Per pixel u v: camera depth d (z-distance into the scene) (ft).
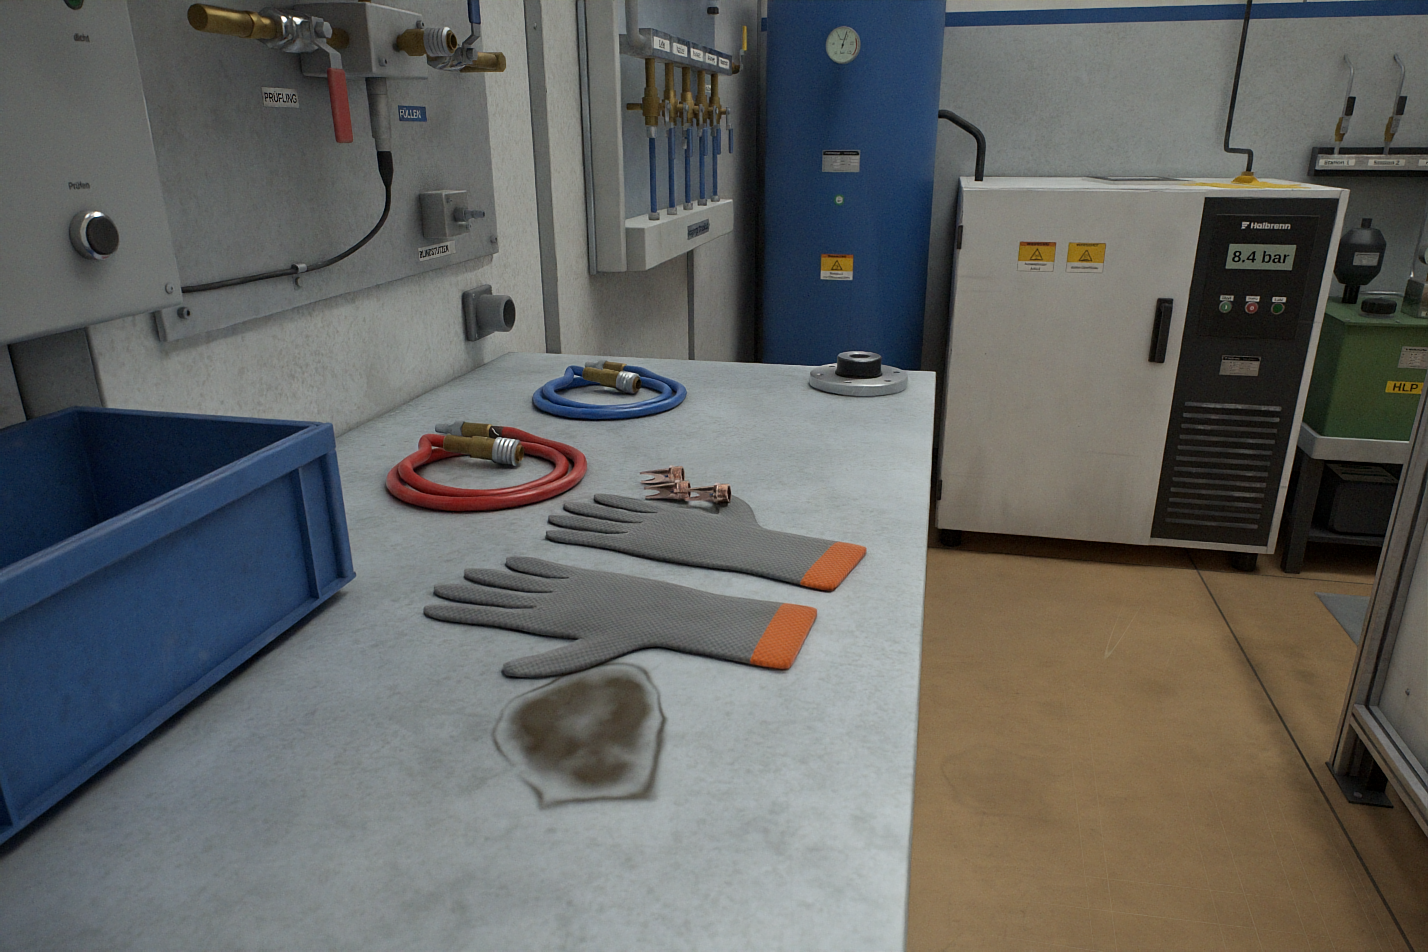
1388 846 5.405
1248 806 5.728
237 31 2.416
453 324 4.024
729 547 2.325
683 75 6.370
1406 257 9.310
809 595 2.133
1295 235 7.696
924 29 8.263
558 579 2.171
